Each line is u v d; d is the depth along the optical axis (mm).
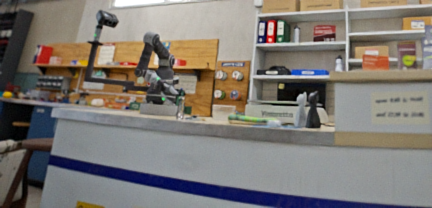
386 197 727
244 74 3246
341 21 3135
